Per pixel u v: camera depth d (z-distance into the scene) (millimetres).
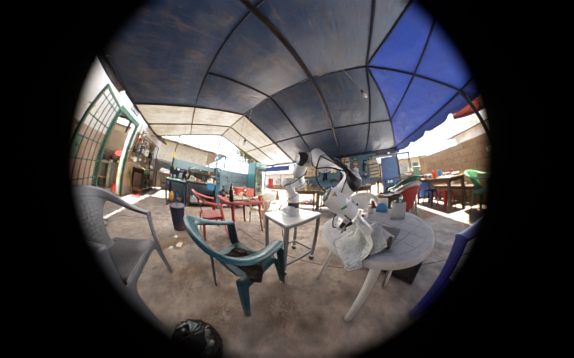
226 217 1932
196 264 271
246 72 936
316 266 518
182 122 1426
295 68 988
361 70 664
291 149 3494
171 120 1042
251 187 4023
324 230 461
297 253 835
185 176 1880
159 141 1803
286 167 4598
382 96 801
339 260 504
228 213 2274
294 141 3102
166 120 924
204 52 319
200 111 1460
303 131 2628
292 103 1863
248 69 880
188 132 2061
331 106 1655
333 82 1138
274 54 675
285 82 1359
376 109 1134
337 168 424
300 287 268
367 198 996
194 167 2434
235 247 497
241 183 4114
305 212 923
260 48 546
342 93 1249
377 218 340
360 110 1379
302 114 2068
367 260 98
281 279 369
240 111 2153
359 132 1935
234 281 272
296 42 481
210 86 929
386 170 1827
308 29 271
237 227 1541
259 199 1713
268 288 265
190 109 1206
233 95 1397
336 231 405
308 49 573
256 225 1824
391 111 887
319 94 823
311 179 3757
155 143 1484
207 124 2202
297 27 265
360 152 2648
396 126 1036
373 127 1588
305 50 600
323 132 2452
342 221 275
